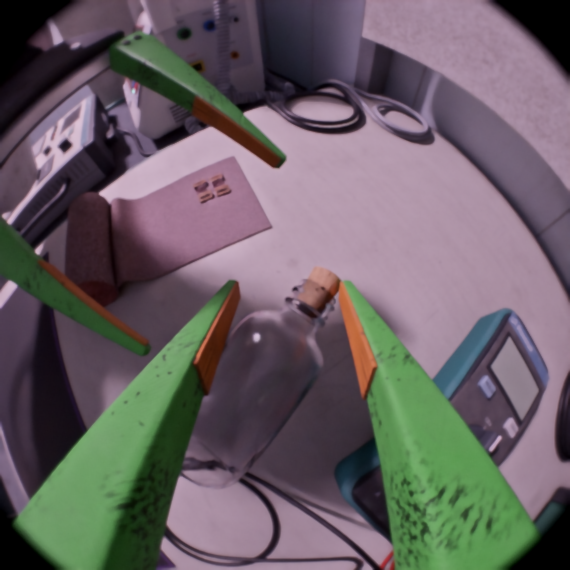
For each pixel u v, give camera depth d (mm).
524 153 154
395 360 53
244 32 229
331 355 167
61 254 212
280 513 130
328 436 149
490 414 108
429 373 157
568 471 91
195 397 54
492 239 191
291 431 151
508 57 70
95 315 64
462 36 89
